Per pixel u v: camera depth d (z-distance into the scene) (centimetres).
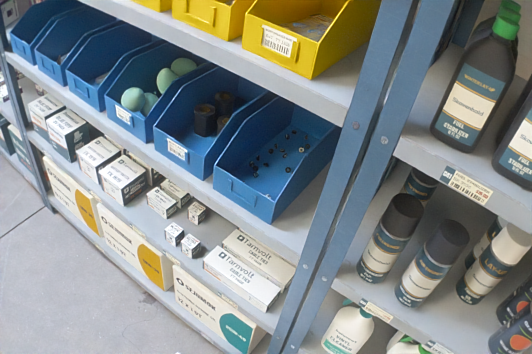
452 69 73.8
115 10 73.5
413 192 82.4
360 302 78.2
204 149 98.8
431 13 42.6
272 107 95.8
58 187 160.0
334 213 69.1
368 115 55.0
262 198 82.3
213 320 134.9
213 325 137.7
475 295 75.8
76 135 132.1
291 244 83.2
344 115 57.4
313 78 61.1
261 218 86.2
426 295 72.9
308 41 56.9
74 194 151.6
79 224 163.1
